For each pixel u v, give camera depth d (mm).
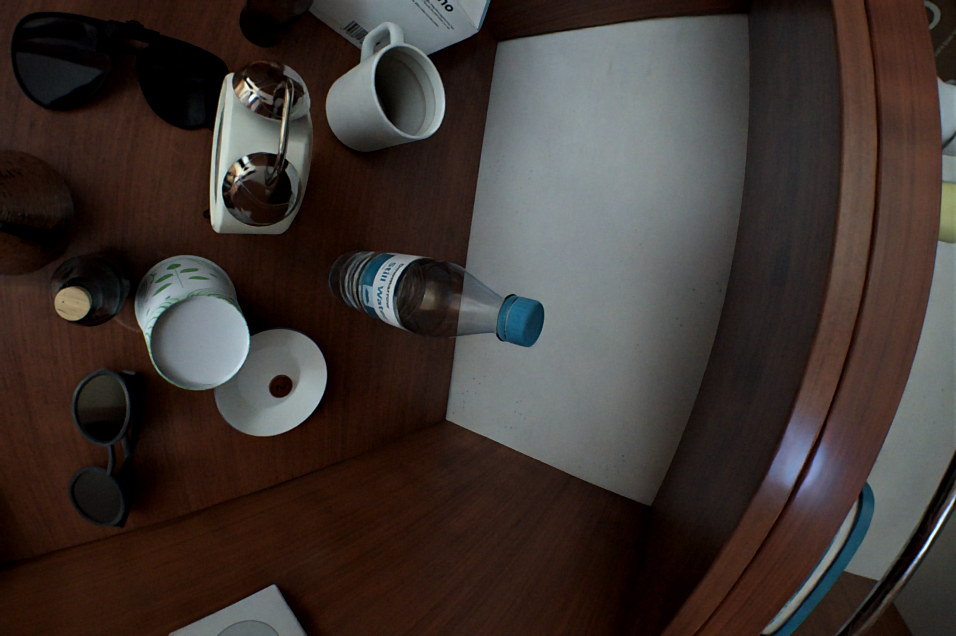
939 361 145
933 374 150
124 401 146
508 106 403
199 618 131
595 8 283
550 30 343
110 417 139
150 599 125
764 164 177
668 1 237
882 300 65
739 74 234
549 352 419
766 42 153
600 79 329
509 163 417
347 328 323
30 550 95
